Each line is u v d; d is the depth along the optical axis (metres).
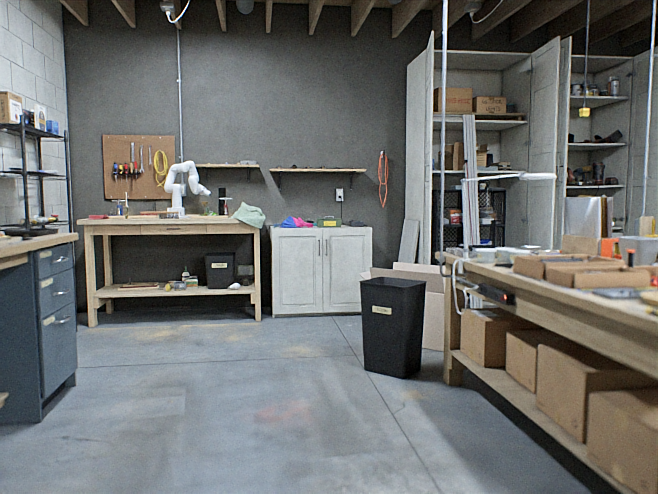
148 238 4.921
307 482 1.967
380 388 2.931
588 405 1.797
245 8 4.343
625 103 4.898
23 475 2.022
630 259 2.037
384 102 5.109
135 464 2.102
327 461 2.123
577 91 4.821
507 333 2.553
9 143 3.606
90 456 2.169
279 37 4.914
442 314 3.599
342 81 5.034
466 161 4.607
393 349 3.087
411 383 3.008
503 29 5.205
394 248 5.261
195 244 4.986
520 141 4.874
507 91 5.111
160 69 4.795
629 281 1.802
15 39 3.719
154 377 3.121
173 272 4.982
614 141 4.903
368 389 2.916
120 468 2.072
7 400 2.468
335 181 5.115
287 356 3.526
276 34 4.908
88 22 4.667
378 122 5.119
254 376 3.134
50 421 2.511
